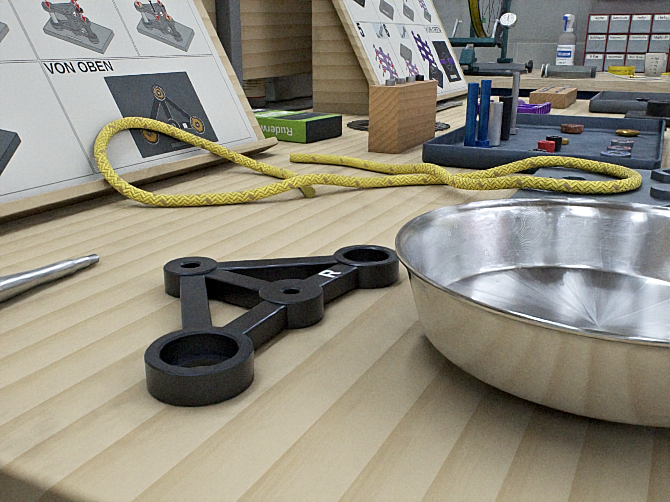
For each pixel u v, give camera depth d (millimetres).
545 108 977
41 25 471
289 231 397
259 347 249
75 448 188
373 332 262
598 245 295
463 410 208
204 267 299
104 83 503
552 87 1209
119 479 175
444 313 202
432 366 235
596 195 422
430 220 271
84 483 173
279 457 184
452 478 176
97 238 381
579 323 241
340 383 223
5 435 194
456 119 941
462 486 173
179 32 600
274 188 464
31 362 237
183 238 382
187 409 207
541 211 298
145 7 573
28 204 401
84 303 289
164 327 265
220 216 429
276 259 313
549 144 619
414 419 202
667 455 186
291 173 526
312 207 453
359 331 263
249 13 971
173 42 588
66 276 321
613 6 2672
